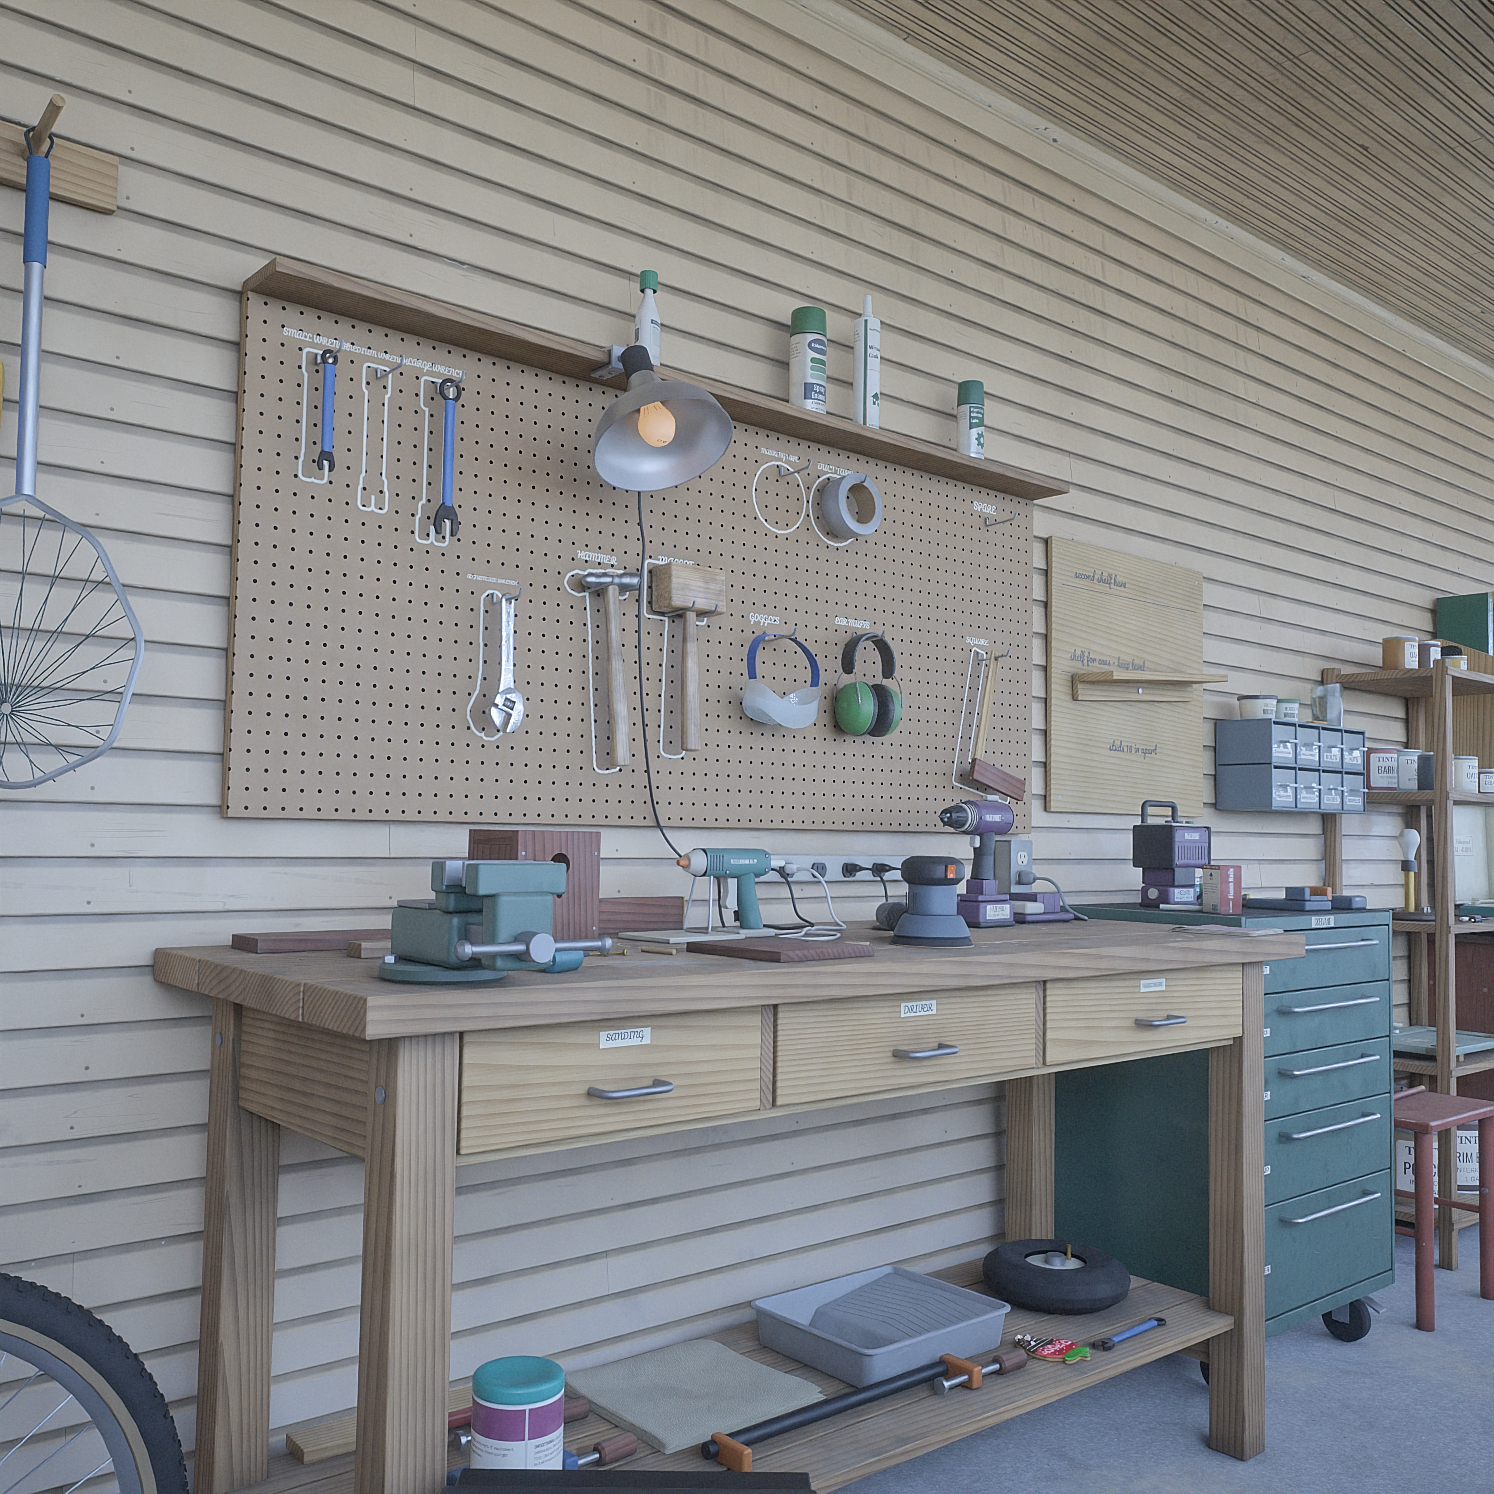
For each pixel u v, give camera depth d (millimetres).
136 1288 1770
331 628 1938
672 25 2410
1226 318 3566
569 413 2207
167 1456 1438
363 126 2024
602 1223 2237
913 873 2047
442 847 2070
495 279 2167
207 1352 1741
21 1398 1685
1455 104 2948
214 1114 1764
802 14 2598
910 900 2066
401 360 1934
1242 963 2434
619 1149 2259
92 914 1752
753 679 2440
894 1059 1856
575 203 2261
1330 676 3792
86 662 1758
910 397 2770
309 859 1944
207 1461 1722
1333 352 3927
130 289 1807
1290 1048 2723
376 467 1990
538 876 1392
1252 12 2635
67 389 1753
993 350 2946
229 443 1885
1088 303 3168
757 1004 1643
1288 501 3742
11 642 1656
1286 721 3385
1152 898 2903
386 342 2006
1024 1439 2458
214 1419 1712
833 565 2576
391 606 1998
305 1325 1917
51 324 1744
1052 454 3073
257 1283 1747
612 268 2315
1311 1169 2760
